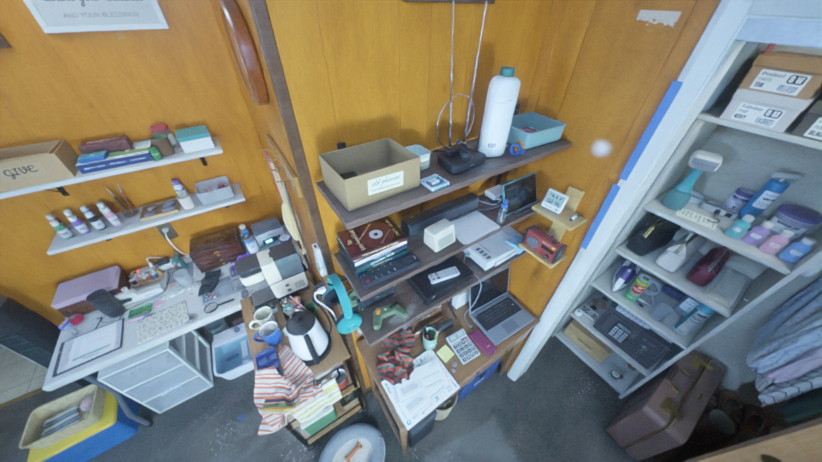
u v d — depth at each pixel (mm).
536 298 1448
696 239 1354
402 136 858
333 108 695
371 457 1533
